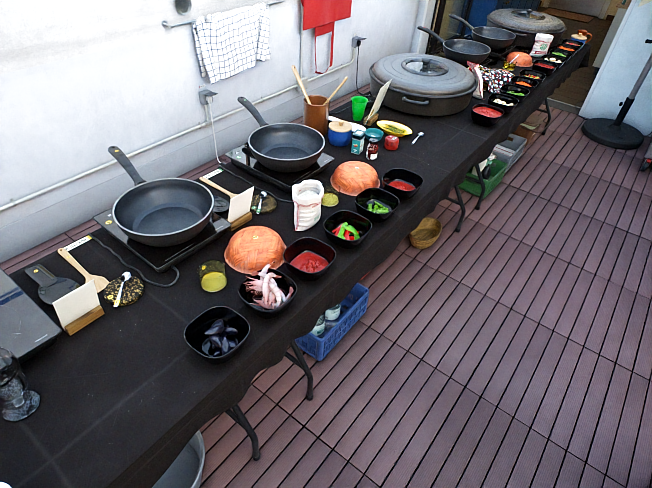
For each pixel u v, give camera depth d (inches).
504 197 123.12
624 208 122.53
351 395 74.75
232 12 108.24
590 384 79.04
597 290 97.33
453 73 92.23
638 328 89.70
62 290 49.95
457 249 104.99
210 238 55.00
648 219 119.20
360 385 77.35
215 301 50.32
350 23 153.52
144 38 96.38
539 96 108.36
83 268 52.53
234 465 64.95
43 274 51.52
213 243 57.74
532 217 116.67
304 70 144.92
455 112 91.01
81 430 38.40
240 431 68.81
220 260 55.42
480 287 95.87
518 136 139.32
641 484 66.38
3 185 86.76
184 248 53.14
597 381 79.60
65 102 89.14
